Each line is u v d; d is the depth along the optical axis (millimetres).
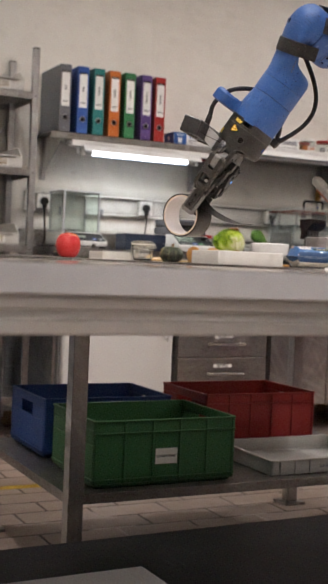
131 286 724
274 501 3444
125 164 4984
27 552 1992
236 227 4883
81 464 2283
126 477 2378
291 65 1447
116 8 4921
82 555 1988
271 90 1458
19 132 4717
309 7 1439
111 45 4917
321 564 1998
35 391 2965
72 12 4813
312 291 805
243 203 5320
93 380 4326
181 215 5134
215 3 5182
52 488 2372
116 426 2359
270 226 5374
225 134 1479
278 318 810
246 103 1472
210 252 2454
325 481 2614
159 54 5044
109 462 2355
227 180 1525
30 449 2792
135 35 4976
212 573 1908
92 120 4565
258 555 2041
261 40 5324
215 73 5201
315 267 2616
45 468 2556
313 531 2247
